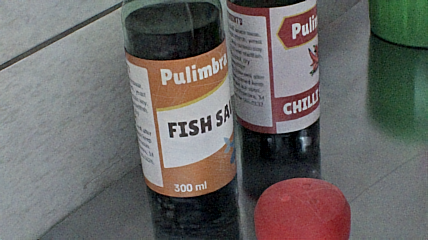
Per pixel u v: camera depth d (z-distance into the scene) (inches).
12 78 18.31
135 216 19.94
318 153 21.81
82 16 19.84
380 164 21.02
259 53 19.87
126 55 17.72
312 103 20.88
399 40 27.55
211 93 17.64
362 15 30.53
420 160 21.01
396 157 21.26
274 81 20.14
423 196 19.55
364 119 23.27
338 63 26.87
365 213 19.15
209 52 17.23
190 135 17.84
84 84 20.40
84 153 20.93
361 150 21.74
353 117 23.44
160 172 18.48
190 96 17.41
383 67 26.27
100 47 20.63
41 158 19.62
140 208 20.24
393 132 22.45
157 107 17.61
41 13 18.65
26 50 18.52
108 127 21.55
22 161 19.10
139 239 19.07
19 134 18.84
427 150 21.42
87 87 20.52
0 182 18.63
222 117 18.15
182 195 18.58
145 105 17.78
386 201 19.51
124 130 22.15
